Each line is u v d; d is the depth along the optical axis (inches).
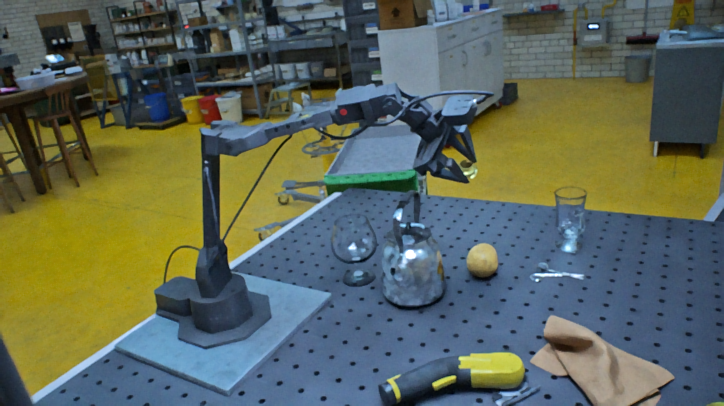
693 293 41.15
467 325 41.26
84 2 439.40
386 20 173.81
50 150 275.17
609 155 158.66
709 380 32.47
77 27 435.28
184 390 38.16
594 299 42.24
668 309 39.72
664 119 147.58
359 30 203.18
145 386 39.10
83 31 440.52
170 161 219.20
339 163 86.64
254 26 377.13
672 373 33.50
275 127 36.61
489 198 139.28
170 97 313.48
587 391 32.16
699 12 237.94
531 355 37.02
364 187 76.49
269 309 45.32
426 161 34.52
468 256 47.16
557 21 271.80
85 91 378.79
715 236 48.93
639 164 148.56
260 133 36.61
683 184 131.76
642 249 48.52
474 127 208.27
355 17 201.09
